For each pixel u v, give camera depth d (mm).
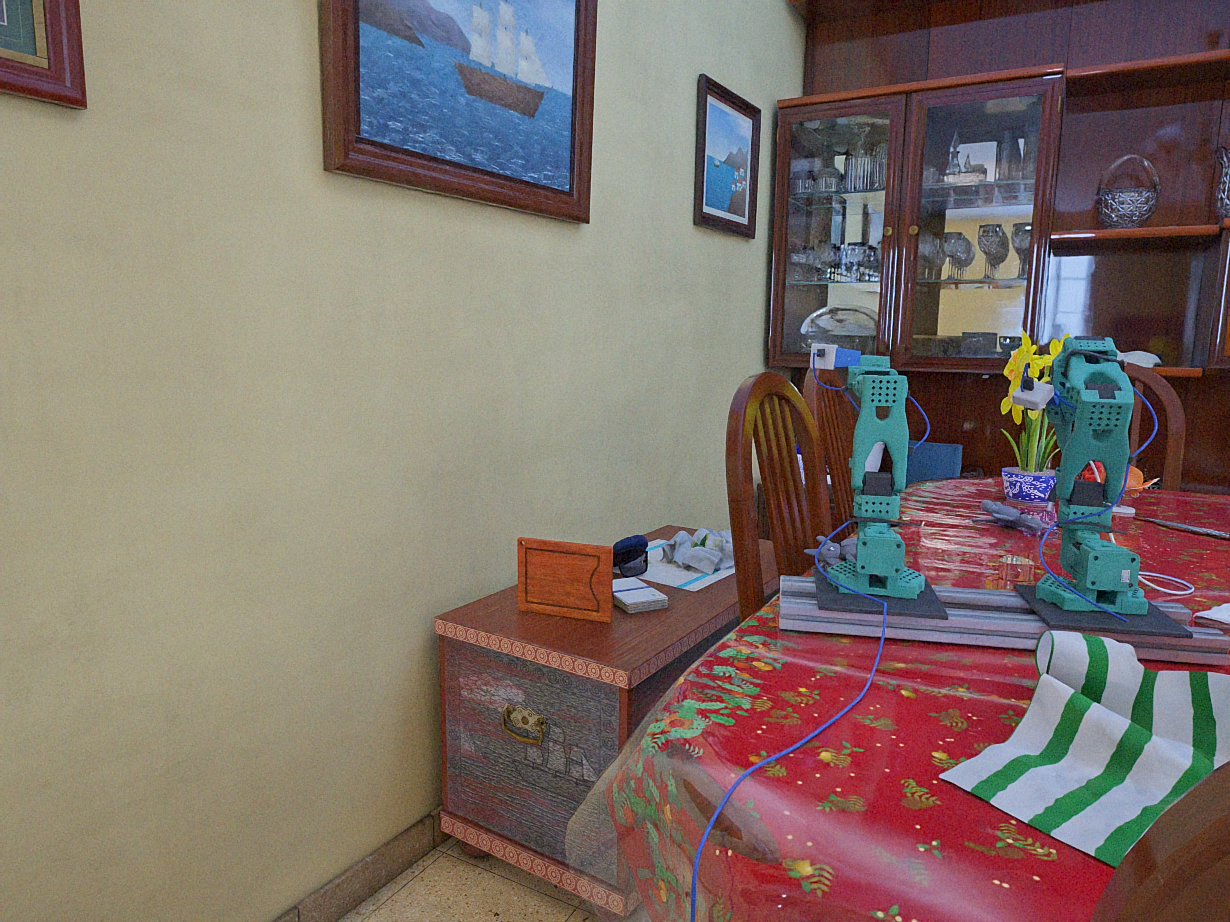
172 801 1222
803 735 685
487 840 1609
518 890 1597
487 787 1605
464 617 1609
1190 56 2389
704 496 2740
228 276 1223
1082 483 941
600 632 1538
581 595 1601
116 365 1098
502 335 1774
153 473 1154
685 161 2414
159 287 1137
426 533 1630
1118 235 2480
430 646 1669
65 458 1055
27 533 1025
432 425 1617
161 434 1158
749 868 531
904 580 929
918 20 2955
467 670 1596
